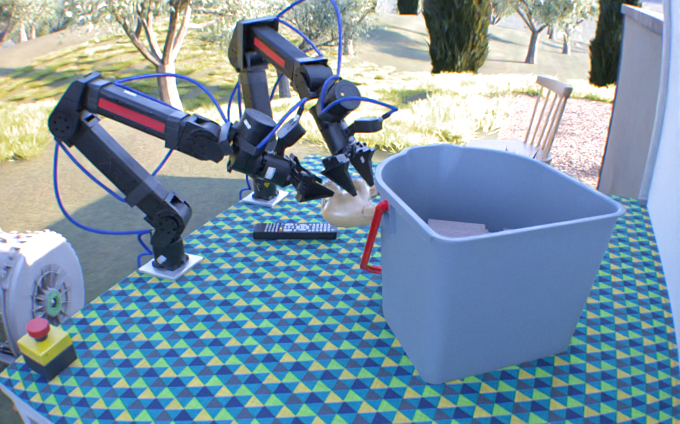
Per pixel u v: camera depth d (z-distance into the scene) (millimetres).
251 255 1091
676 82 1087
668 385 721
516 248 648
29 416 728
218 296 953
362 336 850
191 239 1156
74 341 826
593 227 674
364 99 924
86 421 668
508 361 774
